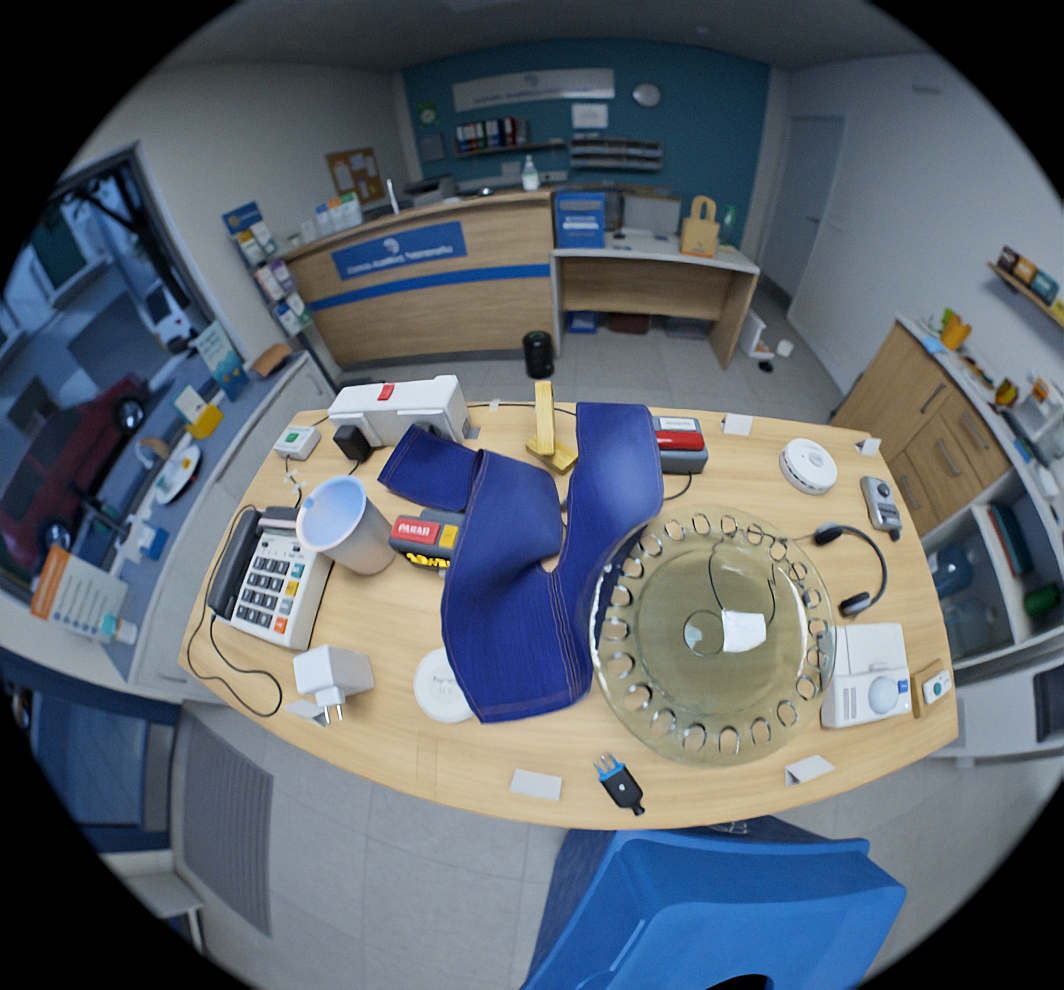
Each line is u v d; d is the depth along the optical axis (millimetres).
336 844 625
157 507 843
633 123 1921
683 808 239
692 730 290
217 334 994
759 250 2737
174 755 649
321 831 647
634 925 150
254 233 1008
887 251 1099
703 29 729
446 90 1641
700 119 1741
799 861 208
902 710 215
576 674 331
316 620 380
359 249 1418
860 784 201
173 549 727
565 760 284
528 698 318
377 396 495
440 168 2409
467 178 2531
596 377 1961
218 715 852
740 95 1393
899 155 621
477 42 1128
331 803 729
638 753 282
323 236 1363
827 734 254
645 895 187
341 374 2267
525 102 1810
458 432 523
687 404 1788
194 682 712
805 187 1687
